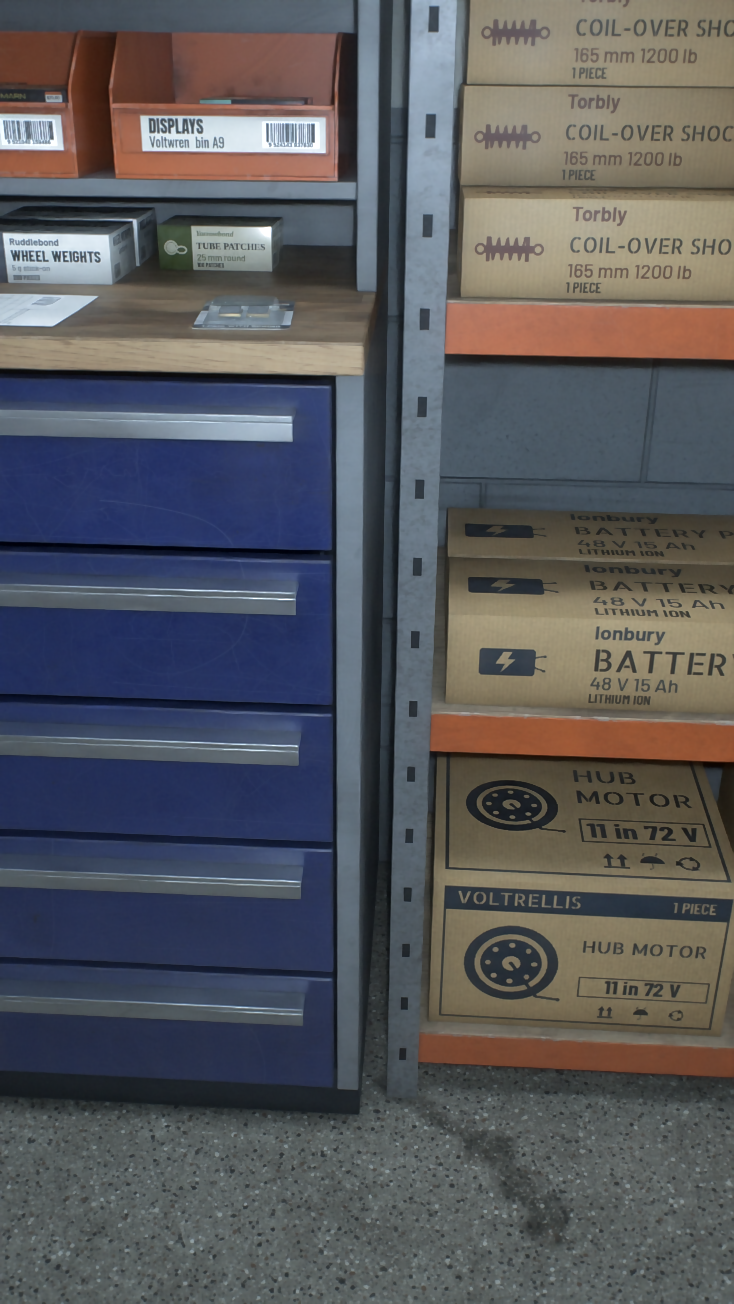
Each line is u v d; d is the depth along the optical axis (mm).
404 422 1092
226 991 1309
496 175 1098
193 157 1146
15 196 1457
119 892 1263
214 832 1223
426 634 1183
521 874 1342
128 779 1201
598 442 1559
